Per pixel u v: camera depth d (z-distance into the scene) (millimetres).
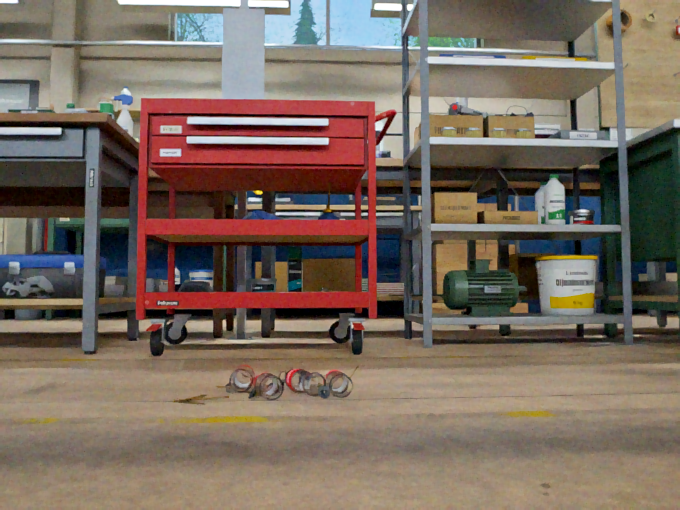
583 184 3579
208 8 5374
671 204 2486
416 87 2866
